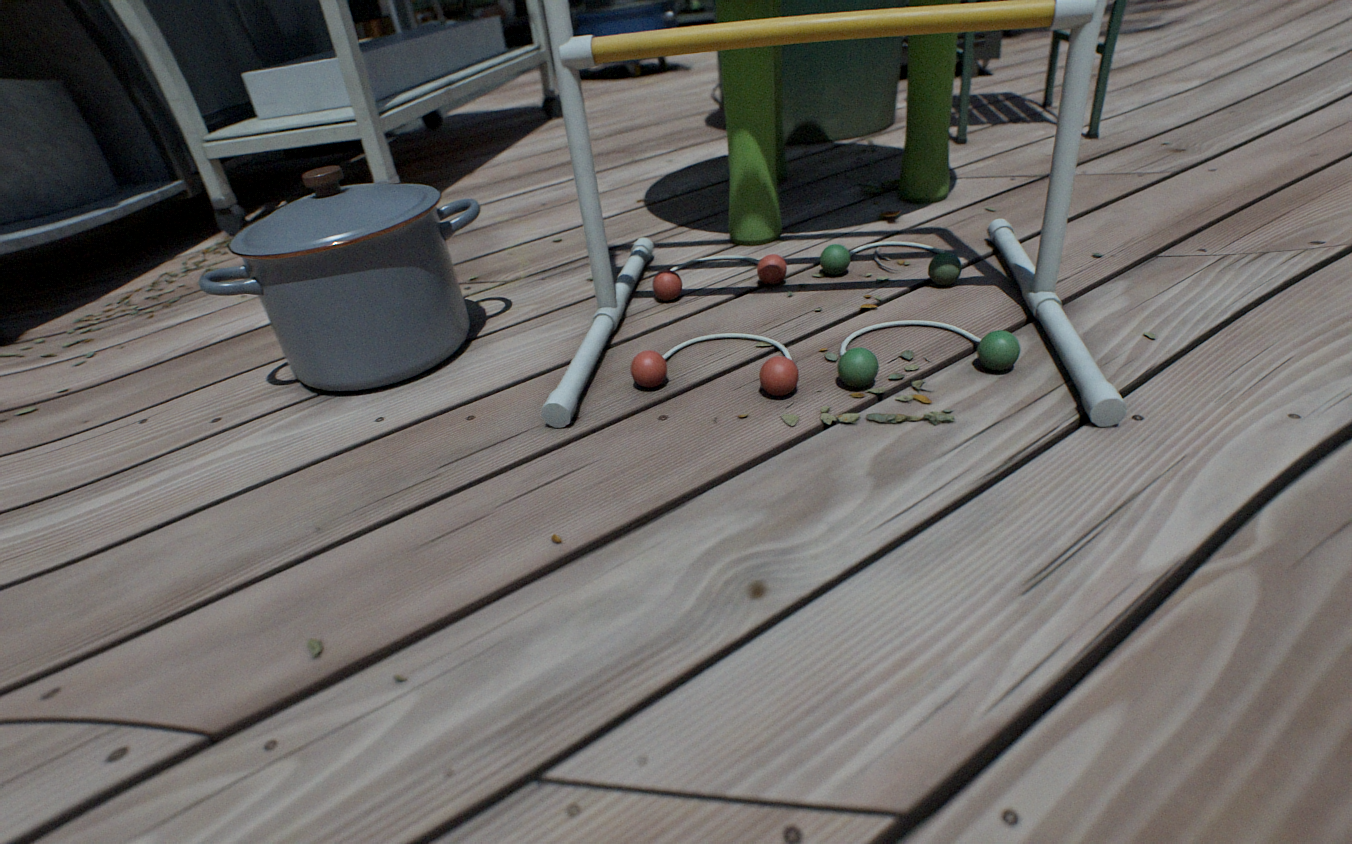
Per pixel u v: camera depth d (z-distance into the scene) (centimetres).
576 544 61.5
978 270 98.3
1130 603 49.5
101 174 146.4
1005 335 74.3
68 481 80.1
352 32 130.9
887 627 50.6
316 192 84.2
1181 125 150.6
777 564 56.8
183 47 153.4
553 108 228.4
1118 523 56.1
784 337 88.5
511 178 171.2
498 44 205.1
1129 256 97.0
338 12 127.0
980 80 210.6
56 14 140.0
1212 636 46.4
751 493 64.5
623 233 128.4
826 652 49.5
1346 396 66.0
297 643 55.6
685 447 71.5
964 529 57.7
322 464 76.6
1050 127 158.0
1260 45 201.2
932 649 48.7
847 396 75.8
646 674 49.7
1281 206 105.7
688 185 148.7
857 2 147.4
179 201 204.8
